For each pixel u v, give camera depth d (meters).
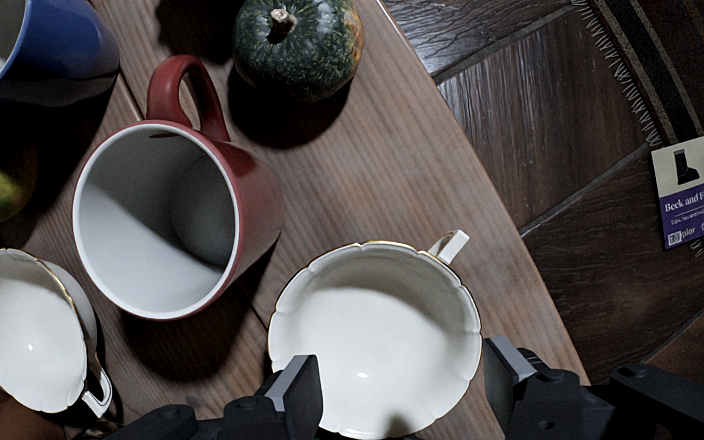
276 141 0.239
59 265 0.242
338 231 0.244
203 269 0.221
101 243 0.161
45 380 0.219
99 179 0.155
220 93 0.236
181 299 0.168
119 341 0.247
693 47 0.960
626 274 1.016
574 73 0.971
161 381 0.249
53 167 0.237
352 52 0.200
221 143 0.164
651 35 0.957
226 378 0.250
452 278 0.198
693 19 0.952
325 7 0.186
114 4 0.229
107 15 0.230
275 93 0.205
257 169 0.193
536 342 0.252
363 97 0.238
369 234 0.244
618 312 1.024
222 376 0.250
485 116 0.975
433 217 0.244
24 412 0.226
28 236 0.240
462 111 0.974
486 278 0.248
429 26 0.955
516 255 0.247
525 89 0.972
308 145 0.240
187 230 0.235
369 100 0.238
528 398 0.076
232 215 0.235
